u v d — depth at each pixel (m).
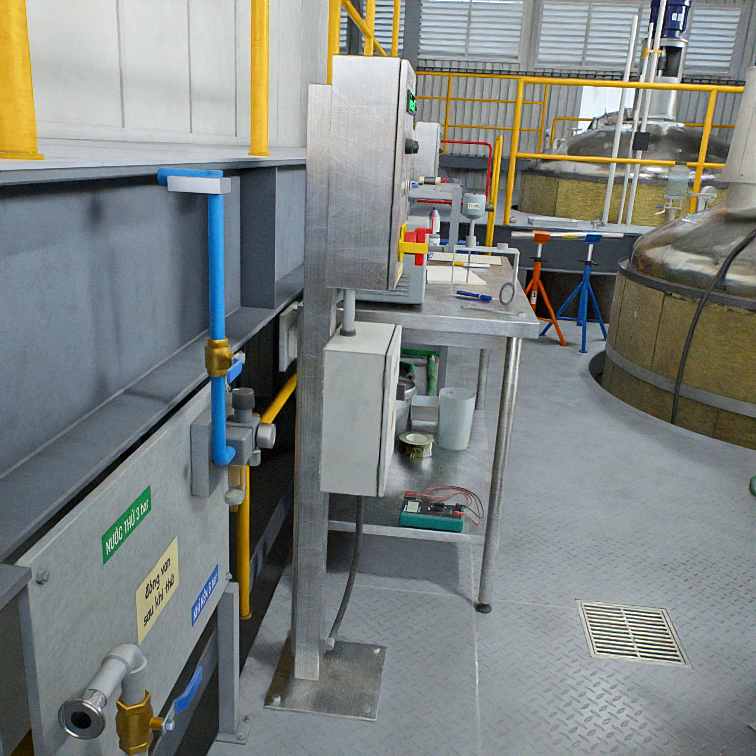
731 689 1.815
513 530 2.524
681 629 2.038
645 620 2.080
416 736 1.614
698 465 3.161
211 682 5.981
